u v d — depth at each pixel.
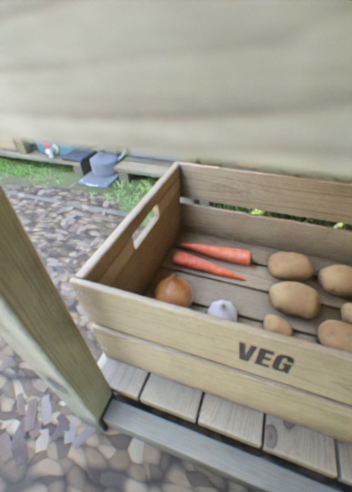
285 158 0.063
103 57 0.062
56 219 0.871
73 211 0.907
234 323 0.255
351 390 0.254
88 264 0.323
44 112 0.077
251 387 0.325
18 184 1.075
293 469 0.371
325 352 0.231
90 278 0.321
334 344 0.391
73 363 0.281
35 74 0.070
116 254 0.372
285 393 0.306
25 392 0.457
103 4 0.055
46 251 0.746
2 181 1.099
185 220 0.654
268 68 0.053
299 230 0.566
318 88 0.052
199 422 0.361
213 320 0.258
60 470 0.376
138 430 0.368
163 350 0.342
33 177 1.124
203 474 0.369
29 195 1.000
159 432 0.366
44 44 0.064
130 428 0.370
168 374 0.389
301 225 0.556
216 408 0.371
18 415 0.430
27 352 0.241
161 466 0.376
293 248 0.601
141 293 0.499
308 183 0.494
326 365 0.241
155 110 0.066
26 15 0.062
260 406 0.354
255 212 0.869
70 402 0.336
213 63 0.055
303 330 0.454
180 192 0.605
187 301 0.460
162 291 0.457
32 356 0.244
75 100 0.071
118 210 0.907
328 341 0.397
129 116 0.069
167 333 0.304
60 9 0.058
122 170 1.021
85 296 0.313
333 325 0.405
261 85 0.055
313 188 0.497
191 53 0.055
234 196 0.565
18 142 1.118
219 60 0.055
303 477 0.327
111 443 0.398
